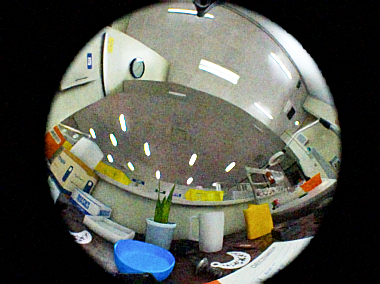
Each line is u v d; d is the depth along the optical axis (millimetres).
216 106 769
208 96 700
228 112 803
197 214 394
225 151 3001
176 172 4345
